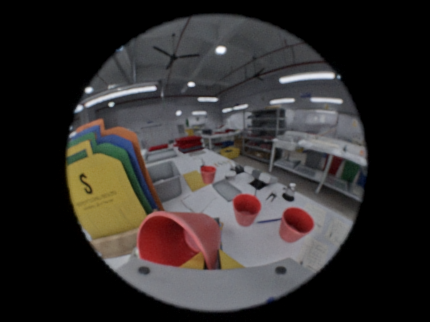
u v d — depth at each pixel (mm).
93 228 153
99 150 176
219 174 709
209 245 80
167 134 5163
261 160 3043
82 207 134
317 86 2433
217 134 3481
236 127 7532
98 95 678
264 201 432
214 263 70
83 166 136
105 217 181
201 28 1513
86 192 145
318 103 2709
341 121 2121
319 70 1997
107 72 2164
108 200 186
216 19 1308
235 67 4701
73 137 127
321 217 278
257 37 2064
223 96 7875
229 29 1437
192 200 480
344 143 1142
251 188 533
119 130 235
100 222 170
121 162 217
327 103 2380
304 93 3042
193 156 1149
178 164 950
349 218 686
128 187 216
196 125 8234
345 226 184
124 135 247
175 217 85
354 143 1660
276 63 3037
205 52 2657
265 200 437
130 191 220
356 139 1718
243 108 6455
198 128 8418
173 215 88
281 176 2089
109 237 177
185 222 84
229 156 3236
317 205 340
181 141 1164
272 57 3016
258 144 2831
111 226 192
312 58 1714
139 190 257
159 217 102
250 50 2507
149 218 94
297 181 1832
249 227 323
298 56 2113
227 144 4061
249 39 2256
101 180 171
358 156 824
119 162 194
